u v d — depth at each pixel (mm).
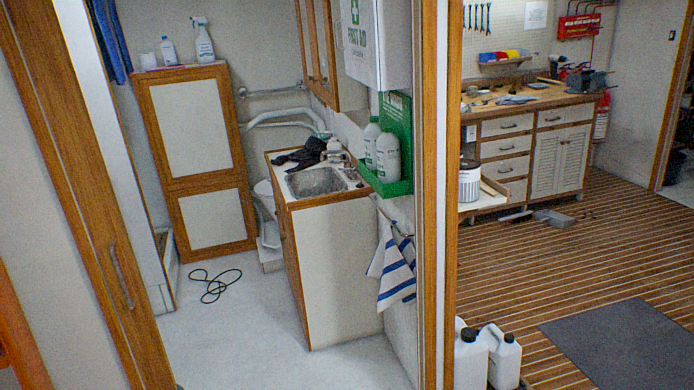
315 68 2206
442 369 1766
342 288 2275
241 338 2509
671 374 2060
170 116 2862
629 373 2084
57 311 1242
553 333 2351
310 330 2321
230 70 3074
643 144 3725
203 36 2825
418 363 1801
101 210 1187
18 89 1008
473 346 1832
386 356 2302
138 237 2533
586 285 2690
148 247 2571
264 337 2501
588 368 2128
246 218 3266
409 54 1408
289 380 2209
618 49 3788
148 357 1396
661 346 2215
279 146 3373
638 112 3715
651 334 2292
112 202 1187
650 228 3209
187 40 2930
